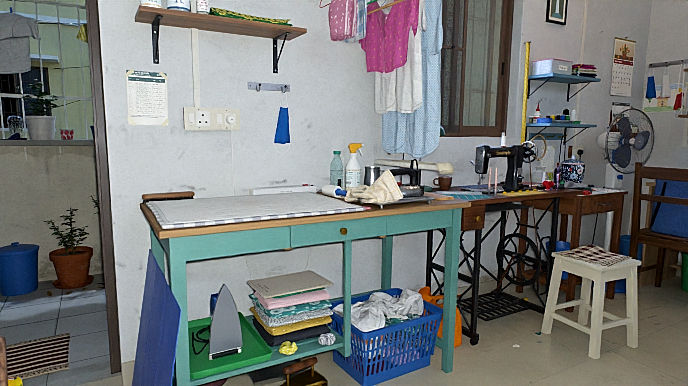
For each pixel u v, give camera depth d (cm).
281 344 164.0
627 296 222.0
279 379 188.7
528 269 308.2
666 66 334.1
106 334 230.9
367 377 184.2
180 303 133.9
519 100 281.9
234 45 188.5
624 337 234.0
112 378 190.3
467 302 255.7
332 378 192.0
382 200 171.3
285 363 203.7
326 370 198.5
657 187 281.3
